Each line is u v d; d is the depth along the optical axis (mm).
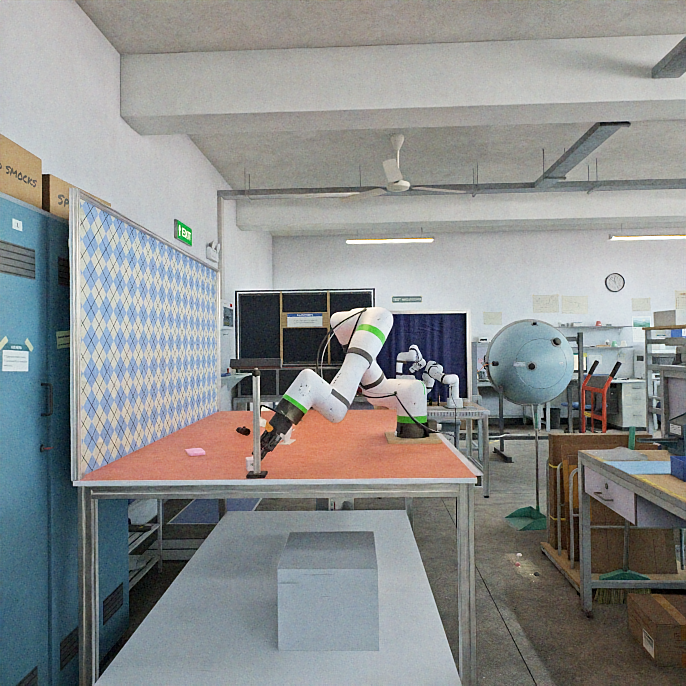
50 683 1752
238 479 1667
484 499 4446
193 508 4285
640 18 3008
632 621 2339
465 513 1671
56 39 2621
